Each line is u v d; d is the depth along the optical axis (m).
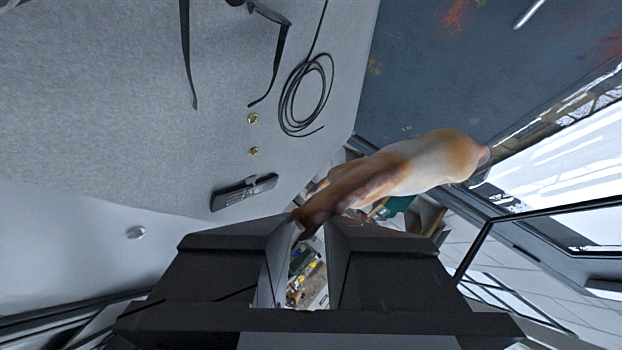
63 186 0.216
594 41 0.394
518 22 0.401
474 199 0.961
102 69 0.184
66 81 0.171
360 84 0.683
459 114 0.694
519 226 0.895
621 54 0.385
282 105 0.419
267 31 0.289
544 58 0.457
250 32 0.270
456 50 0.561
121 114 0.216
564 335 0.368
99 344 0.382
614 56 0.392
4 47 0.140
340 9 0.378
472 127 0.697
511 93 0.549
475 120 0.672
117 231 0.306
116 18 0.171
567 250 0.830
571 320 1.187
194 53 0.234
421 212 1.273
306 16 0.326
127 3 0.171
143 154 0.261
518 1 0.421
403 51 0.663
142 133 0.244
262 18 0.271
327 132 0.724
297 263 7.092
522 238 0.937
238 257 0.051
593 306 0.972
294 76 0.395
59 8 0.147
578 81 0.448
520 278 1.222
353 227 0.073
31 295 0.265
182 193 0.358
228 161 0.401
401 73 0.727
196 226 0.460
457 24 0.517
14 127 0.165
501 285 1.721
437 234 1.313
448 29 0.538
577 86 0.458
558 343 0.368
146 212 0.326
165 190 0.325
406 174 0.143
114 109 0.209
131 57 0.194
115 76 0.193
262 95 0.360
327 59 0.445
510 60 0.500
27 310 0.274
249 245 0.052
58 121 0.183
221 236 0.055
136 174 0.270
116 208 0.282
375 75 0.812
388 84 0.802
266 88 0.357
